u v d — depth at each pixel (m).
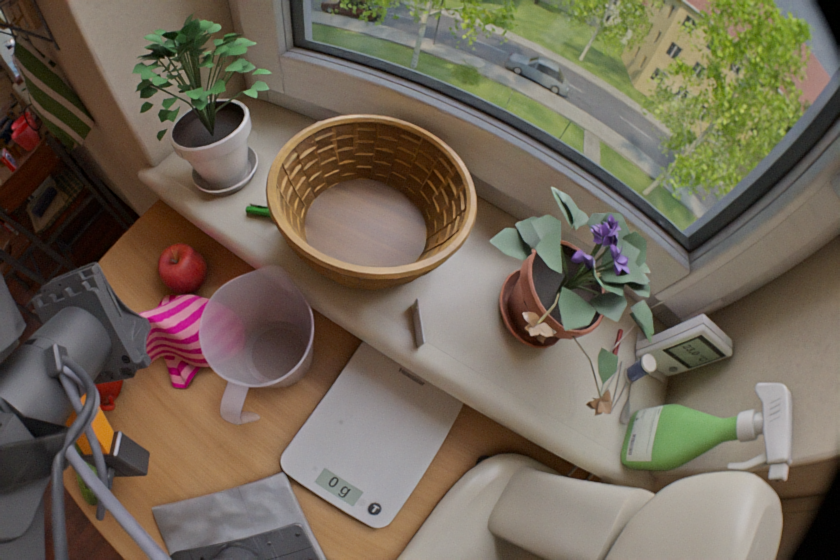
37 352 0.130
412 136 0.355
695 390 0.204
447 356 0.311
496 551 0.249
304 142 0.349
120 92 0.327
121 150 0.515
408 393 0.377
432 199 0.371
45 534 0.720
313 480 0.325
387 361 0.399
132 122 0.371
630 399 0.264
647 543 0.079
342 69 0.364
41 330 0.149
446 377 0.302
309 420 0.363
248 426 0.373
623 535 0.104
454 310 0.336
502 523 0.248
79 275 0.184
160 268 0.415
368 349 0.407
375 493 0.316
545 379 0.291
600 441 0.246
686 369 0.229
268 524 0.300
